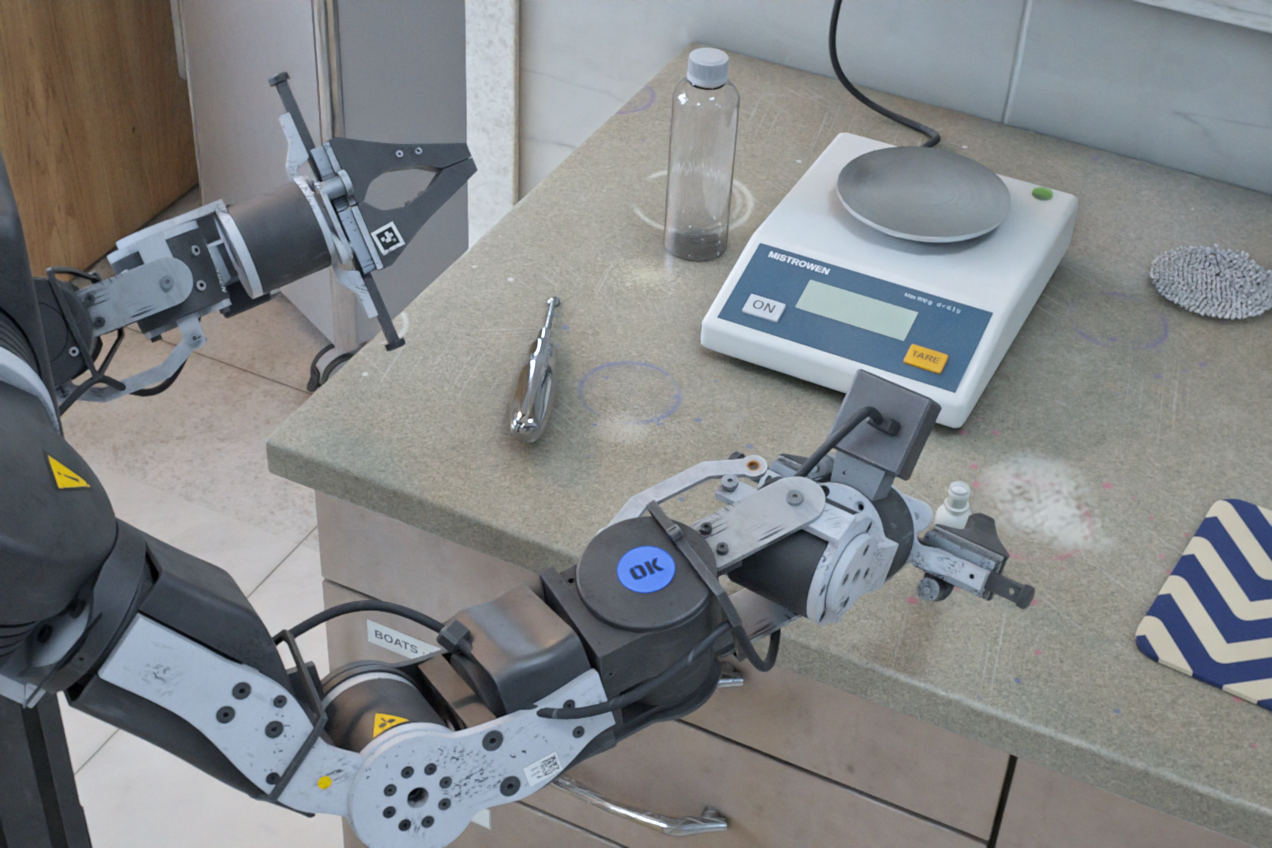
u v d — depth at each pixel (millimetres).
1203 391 1289
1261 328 1352
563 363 1284
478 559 1249
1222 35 1450
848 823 1226
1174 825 1096
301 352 2786
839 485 933
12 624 710
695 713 1235
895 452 926
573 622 838
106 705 745
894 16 1568
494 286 1353
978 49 1550
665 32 1679
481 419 1232
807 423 1243
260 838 2081
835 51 1541
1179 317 1358
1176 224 1458
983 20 1534
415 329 1308
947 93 1585
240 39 2551
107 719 748
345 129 2444
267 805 2118
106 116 2852
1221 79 1470
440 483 1180
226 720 764
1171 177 1514
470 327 1313
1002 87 1559
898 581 1127
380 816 800
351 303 2601
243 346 2792
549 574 856
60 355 1078
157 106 2962
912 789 1180
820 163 1398
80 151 2820
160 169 3020
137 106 2914
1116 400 1277
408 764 799
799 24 1613
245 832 2087
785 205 1350
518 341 1302
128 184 2954
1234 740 1038
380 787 796
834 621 910
